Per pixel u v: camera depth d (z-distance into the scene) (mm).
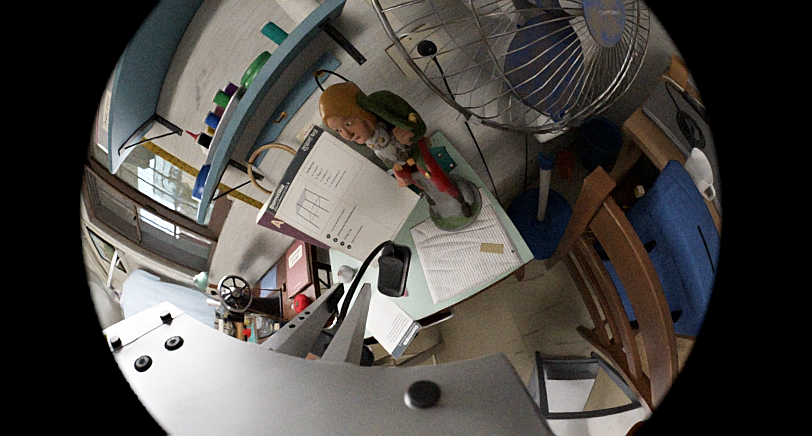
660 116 108
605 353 245
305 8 174
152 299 393
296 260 631
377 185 438
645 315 74
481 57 394
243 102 179
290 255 672
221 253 636
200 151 325
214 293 778
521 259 302
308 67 317
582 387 301
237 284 868
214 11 107
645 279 79
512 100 526
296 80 329
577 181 804
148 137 184
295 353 66
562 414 165
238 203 504
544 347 631
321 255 884
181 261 614
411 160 255
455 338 913
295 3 161
